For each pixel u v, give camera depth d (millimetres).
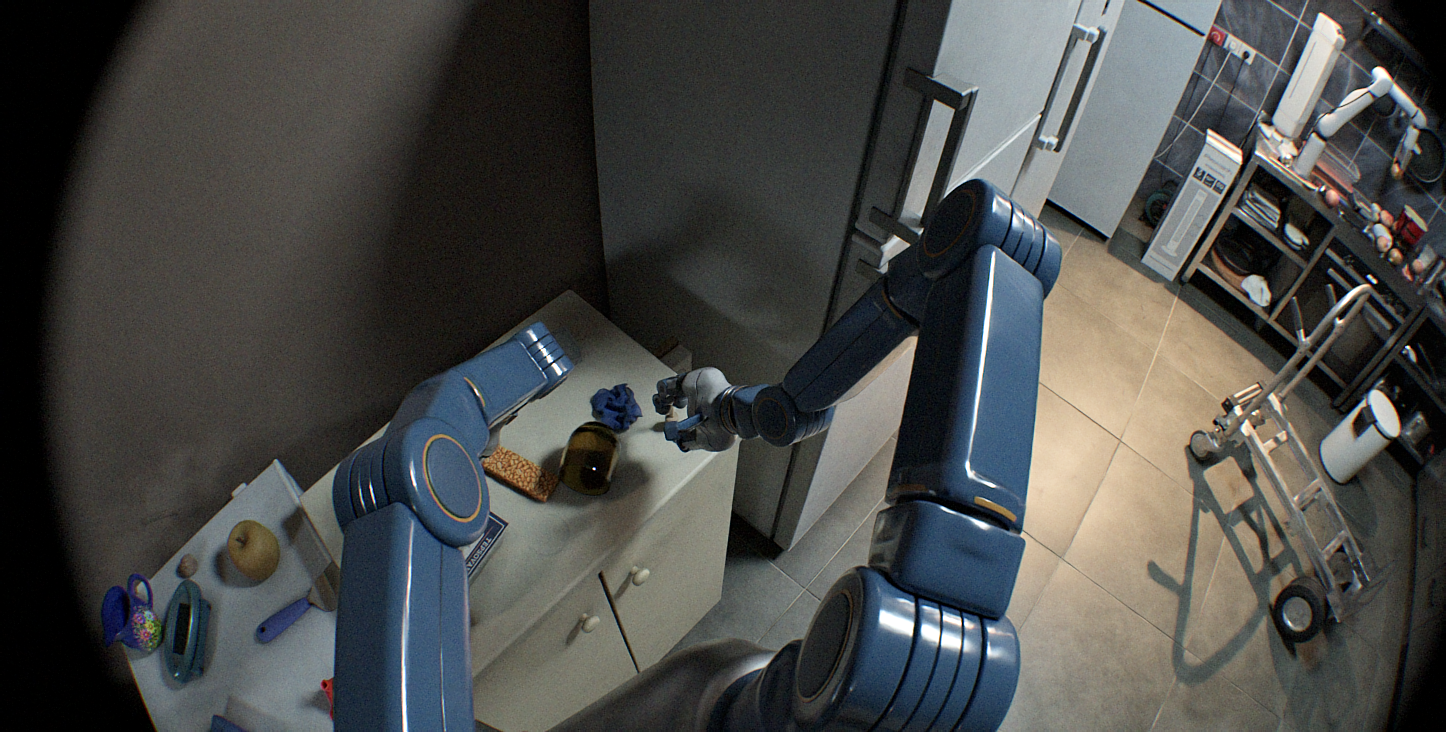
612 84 1117
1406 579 1860
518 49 1012
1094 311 2660
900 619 339
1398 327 1986
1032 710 1612
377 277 1048
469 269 1239
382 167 928
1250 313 2842
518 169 1194
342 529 385
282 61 657
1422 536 1846
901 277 577
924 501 375
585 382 1039
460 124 1014
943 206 531
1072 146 2795
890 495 422
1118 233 3062
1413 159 1825
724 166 1062
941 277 503
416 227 1065
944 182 829
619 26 1009
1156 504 2076
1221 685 1635
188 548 803
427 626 339
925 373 458
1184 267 2981
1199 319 2738
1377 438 1919
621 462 959
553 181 1293
